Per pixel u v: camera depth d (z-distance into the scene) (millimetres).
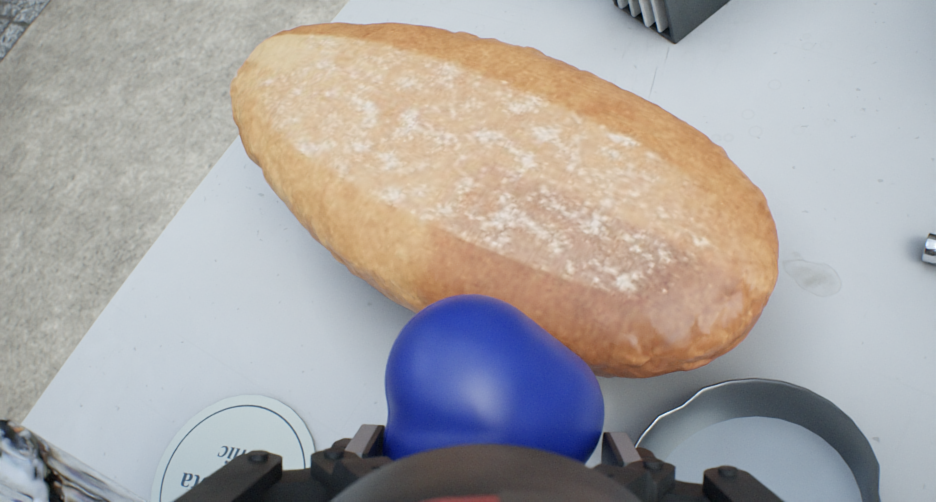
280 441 430
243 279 495
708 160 348
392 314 450
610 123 358
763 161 426
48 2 2267
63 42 2124
